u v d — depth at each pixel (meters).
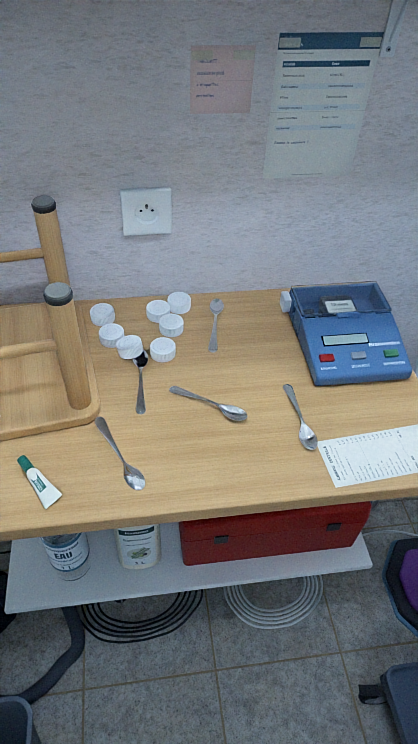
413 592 1.548
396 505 1.788
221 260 1.019
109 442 0.811
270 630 1.511
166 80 0.781
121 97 0.789
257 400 0.886
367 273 1.091
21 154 0.828
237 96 0.810
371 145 0.896
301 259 1.043
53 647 1.461
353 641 1.500
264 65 0.785
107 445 0.816
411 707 1.276
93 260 0.981
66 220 0.917
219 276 1.045
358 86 0.824
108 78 0.769
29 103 0.779
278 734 1.349
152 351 0.928
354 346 0.923
